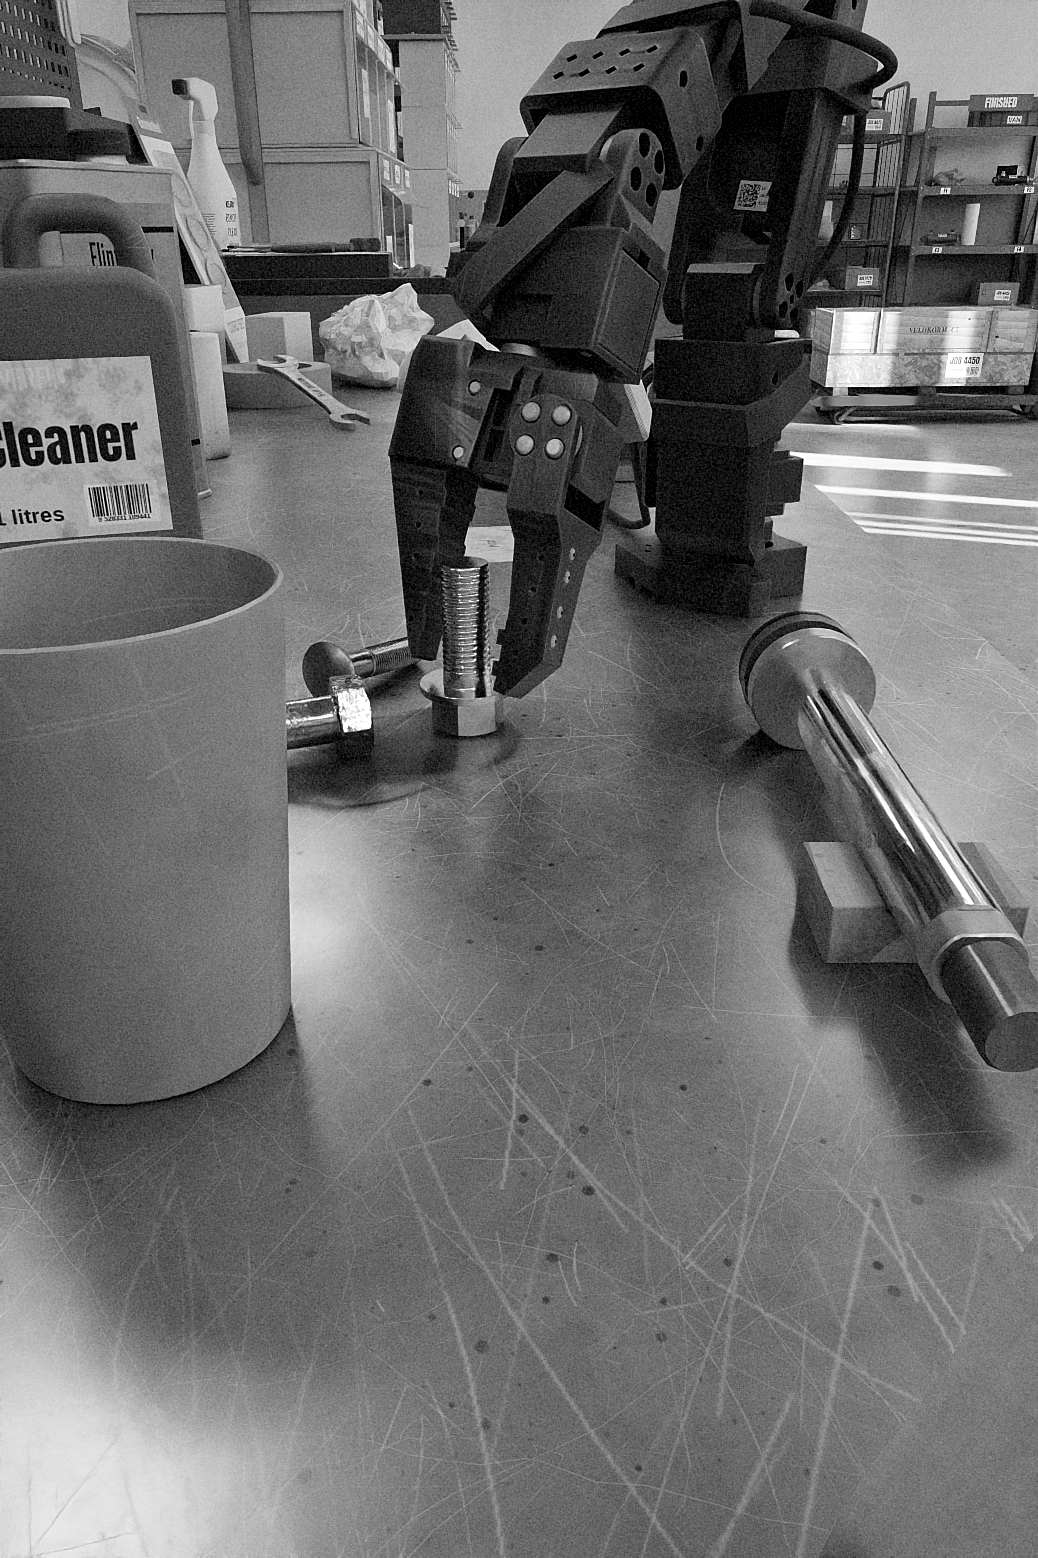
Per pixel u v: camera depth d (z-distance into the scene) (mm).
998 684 419
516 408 353
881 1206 197
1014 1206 196
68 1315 178
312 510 690
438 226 3501
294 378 1048
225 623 188
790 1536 147
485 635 370
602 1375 168
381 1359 171
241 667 194
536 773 354
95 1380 168
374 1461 157
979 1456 123
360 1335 175
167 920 203
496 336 359
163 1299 181
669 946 268
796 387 455
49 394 500
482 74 7555
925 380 6582
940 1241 190
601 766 358
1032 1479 120
